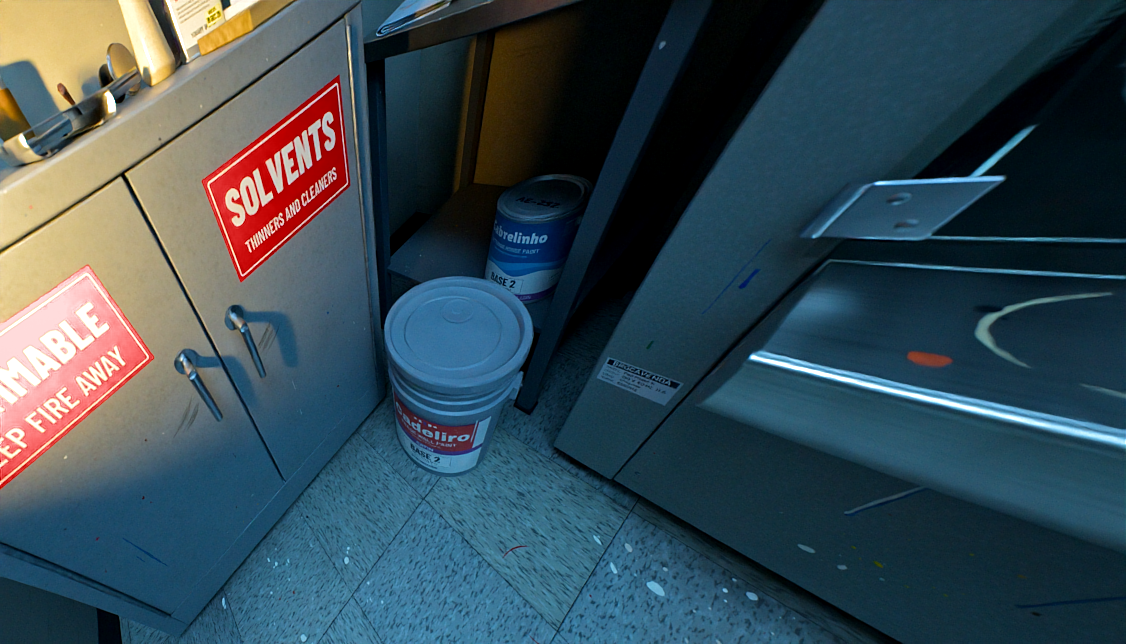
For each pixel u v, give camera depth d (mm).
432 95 1199
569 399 883
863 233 367
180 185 432
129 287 442
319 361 771
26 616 716
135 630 936
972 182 331
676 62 445
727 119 769
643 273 980
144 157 397
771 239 411
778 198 395
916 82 332
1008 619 464
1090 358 309
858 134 355
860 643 572
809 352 351
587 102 901
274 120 477
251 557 934
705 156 809
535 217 691
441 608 720
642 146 497
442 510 829
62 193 362
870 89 343
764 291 434
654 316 517
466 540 776
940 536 458
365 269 743
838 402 346
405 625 725
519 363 597
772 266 420
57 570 543
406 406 777
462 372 640
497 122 1076
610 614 642
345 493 943
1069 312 326
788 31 690
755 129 384
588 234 591
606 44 835
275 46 438
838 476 481
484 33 955
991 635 480
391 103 1169
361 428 1050
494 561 736
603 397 637
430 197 1409
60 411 451
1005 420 301
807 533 534
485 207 1090
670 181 824
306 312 677
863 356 339
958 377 317
